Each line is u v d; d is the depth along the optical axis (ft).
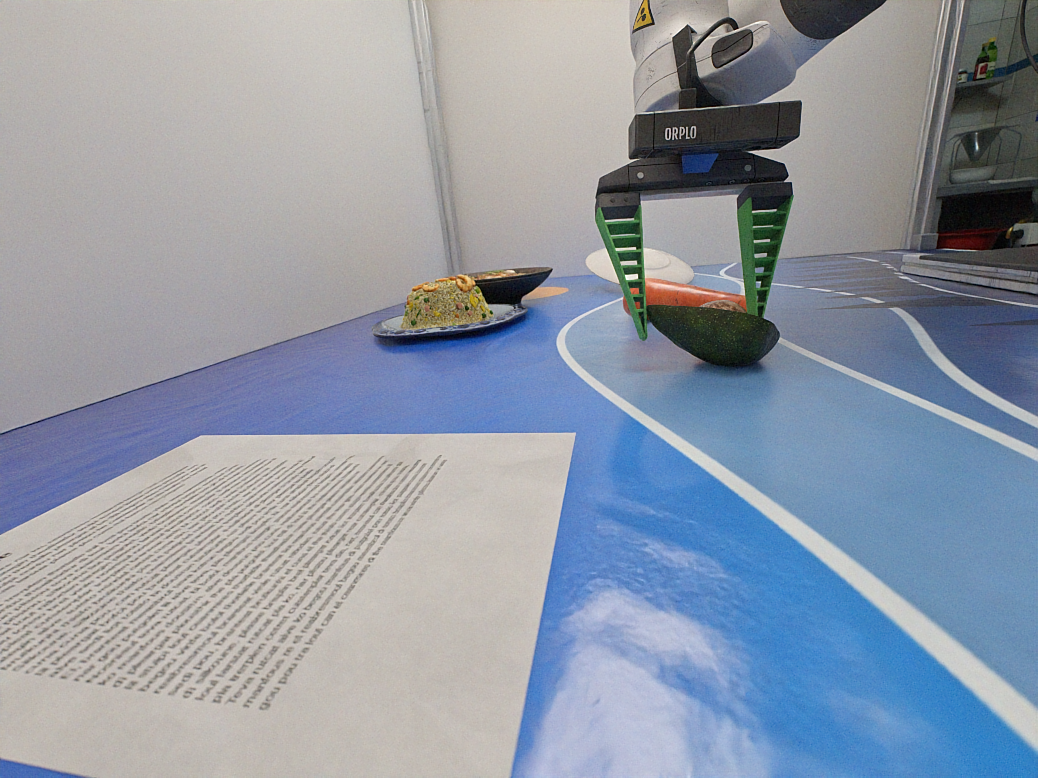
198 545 0.684
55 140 1.484
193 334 1.936
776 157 3.765
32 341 1.416
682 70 1.207
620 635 0.458
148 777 0.372
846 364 1.170
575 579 0.539
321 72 2.781
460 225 4.571
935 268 2.281
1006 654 0.399
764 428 0.868
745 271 1.320
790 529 0.584
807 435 0.823
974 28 8.705
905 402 0.915
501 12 3.878
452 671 0.437
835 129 3.613
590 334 1.828
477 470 0.822
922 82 3.398
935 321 1.483
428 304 2.171
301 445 1.019
